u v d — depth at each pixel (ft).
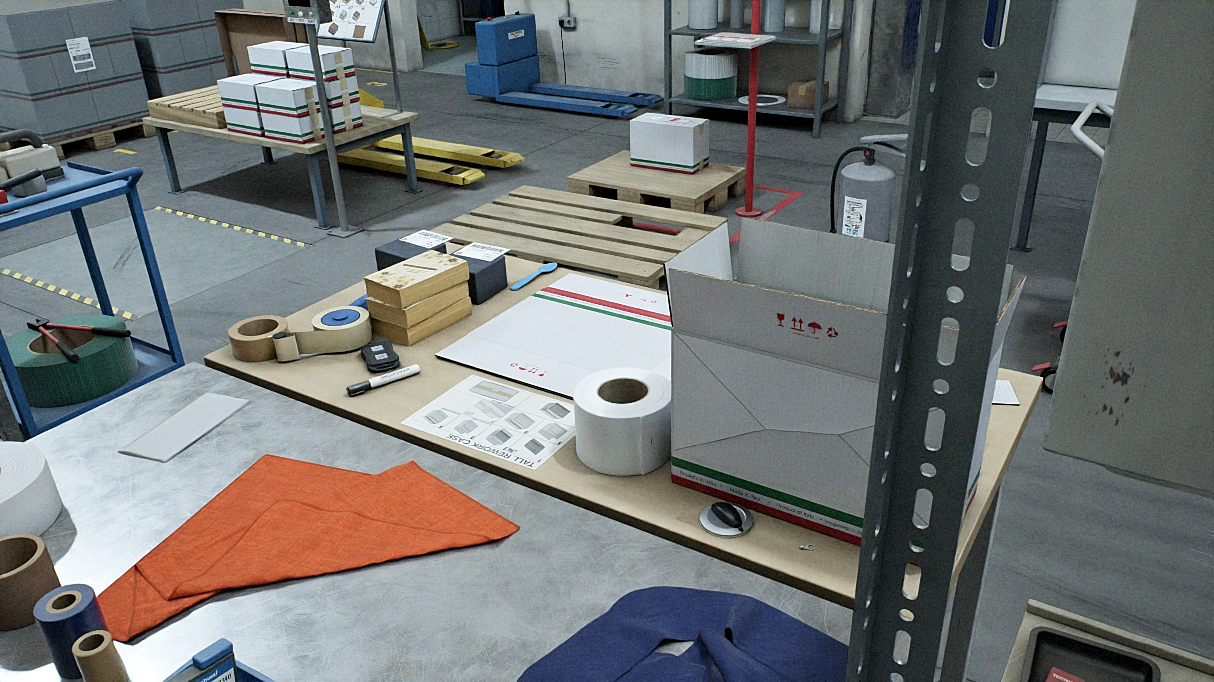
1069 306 12.570
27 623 3.833
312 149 15.425
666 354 5.727
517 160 18.798
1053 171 17.812
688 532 4.245
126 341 10.255
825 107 20.813
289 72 16.112
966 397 1.499
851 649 1.685
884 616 1.771
